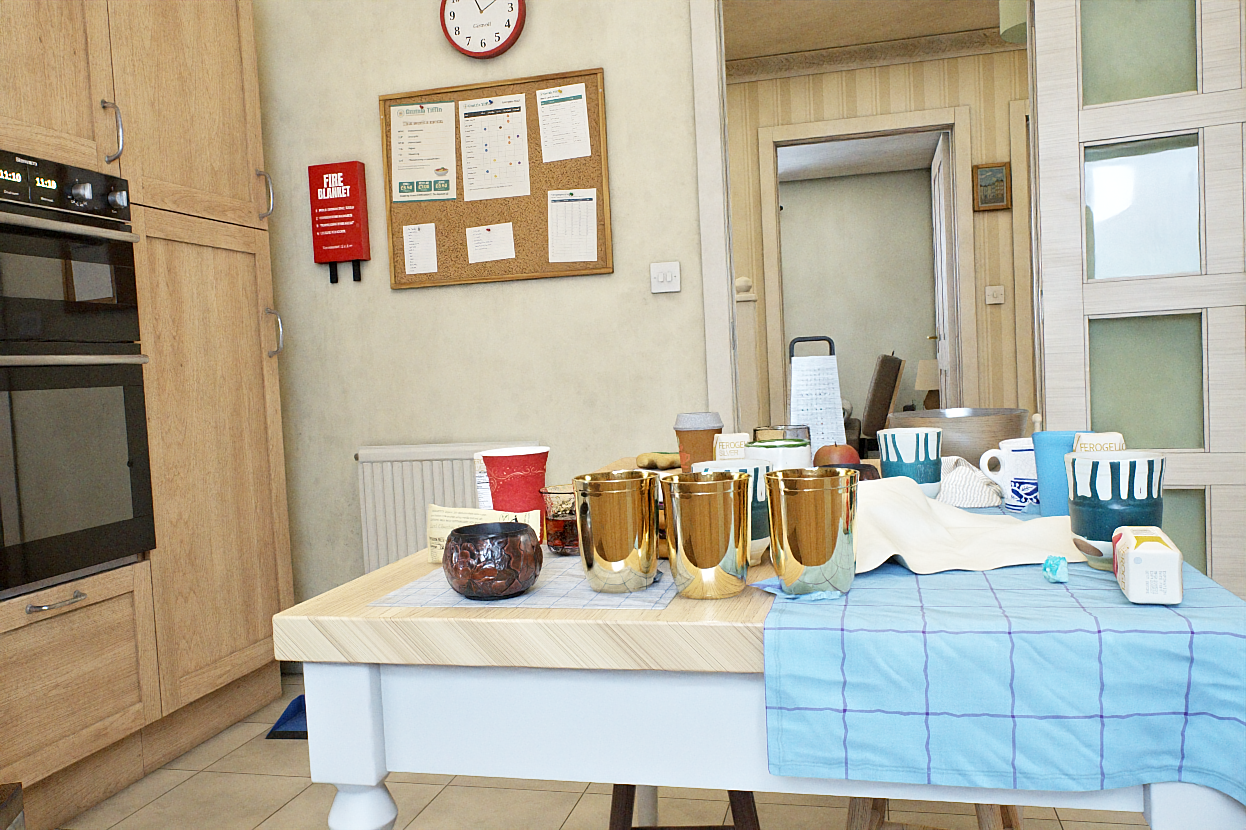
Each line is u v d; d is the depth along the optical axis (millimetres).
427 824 2136
